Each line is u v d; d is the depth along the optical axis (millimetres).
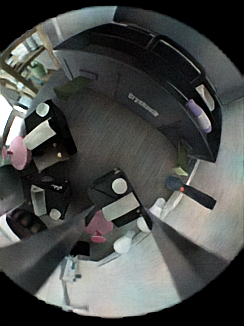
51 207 124
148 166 193
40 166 111
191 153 151
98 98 157
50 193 120
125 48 70
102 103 160
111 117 168
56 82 134
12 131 805
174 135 147
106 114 166
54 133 103
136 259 162
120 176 126
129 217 142
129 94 115
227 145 91
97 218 158
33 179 122
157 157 192
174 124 115
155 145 187
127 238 196
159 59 67
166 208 206
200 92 87
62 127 122
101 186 126
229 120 79
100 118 166
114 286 95
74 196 187
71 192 185
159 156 193
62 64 76
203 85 76
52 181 147
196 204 135
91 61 66
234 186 53
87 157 176
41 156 109
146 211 77
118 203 127
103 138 173
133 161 188
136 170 192
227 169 83
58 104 149
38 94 133
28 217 133
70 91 85
